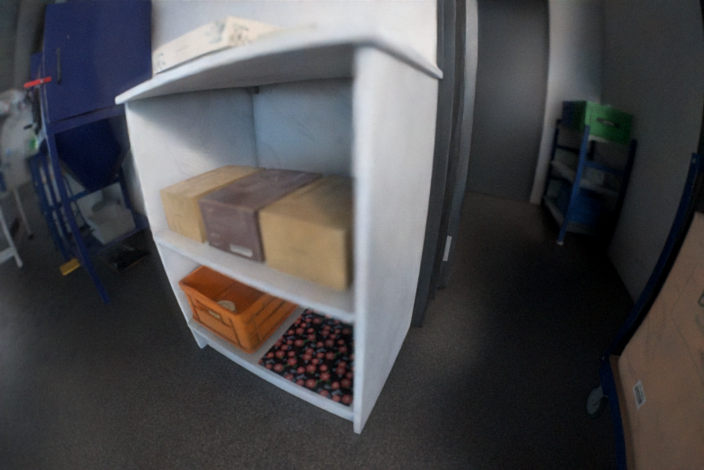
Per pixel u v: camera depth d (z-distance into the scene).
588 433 0.520
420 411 0.722
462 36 0.707
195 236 0.633
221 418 0.674
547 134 2.005
